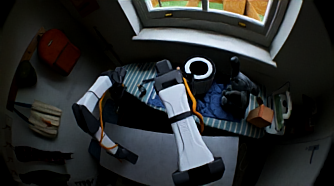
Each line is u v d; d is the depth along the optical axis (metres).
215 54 0.587
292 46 0.213
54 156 0.581
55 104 0.668
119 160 0.547
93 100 0.371
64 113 0.778
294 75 0.312
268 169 0.584
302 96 0.332
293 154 0.320
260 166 0.763
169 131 1.432
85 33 0.793
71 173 0.786
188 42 0.549
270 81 0.506
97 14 0.545
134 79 0.789
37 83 0.453
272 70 0.426
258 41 0.424
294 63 0.264
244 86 0.371
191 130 0.184
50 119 0.565
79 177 0.906
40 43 0.321
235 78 0.407
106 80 0.434
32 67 0.357
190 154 0.159
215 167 0.131
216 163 0.134
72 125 0.884
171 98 0.233
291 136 0.453
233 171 0.409
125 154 0.560
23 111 0.310
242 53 0.441
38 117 0.447
